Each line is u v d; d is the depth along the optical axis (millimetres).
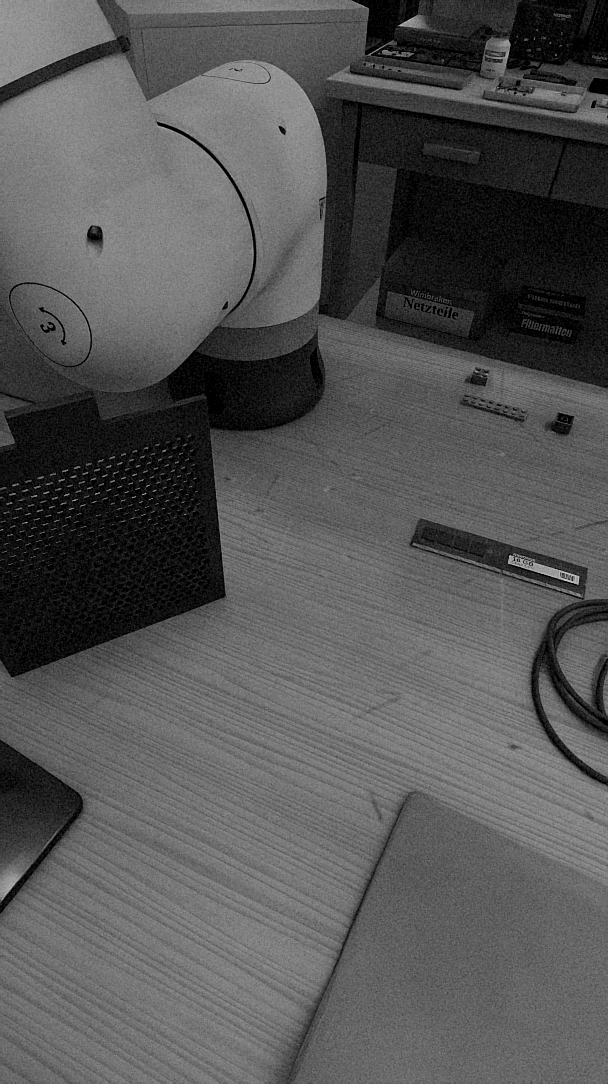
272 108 422
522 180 1423
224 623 438
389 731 390
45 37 270
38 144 281
